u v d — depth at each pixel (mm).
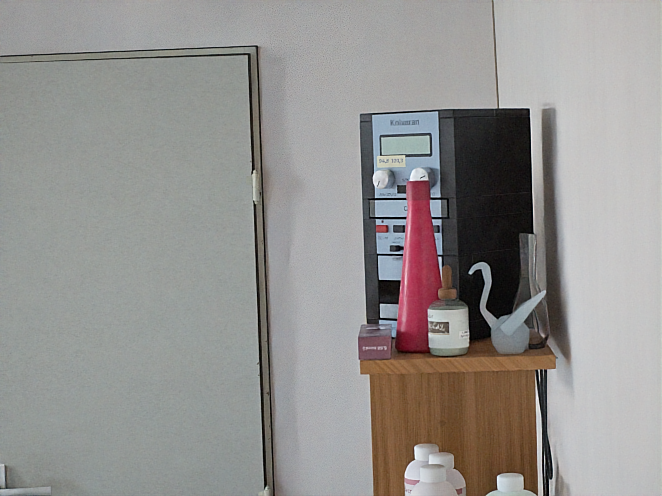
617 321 1582
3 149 3553
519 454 2442
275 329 3654
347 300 3641
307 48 3610
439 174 2199
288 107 3621
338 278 3639
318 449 3666
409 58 3600
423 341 2127
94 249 3583
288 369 3658
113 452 3613
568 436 2140
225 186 3601
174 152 3586
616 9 1512
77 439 3604
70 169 3568
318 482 3671
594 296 1778
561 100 2087
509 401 2438
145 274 3596
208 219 3601
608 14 1573
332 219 3632
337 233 3633
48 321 3583
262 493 3645
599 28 1651
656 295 1321
